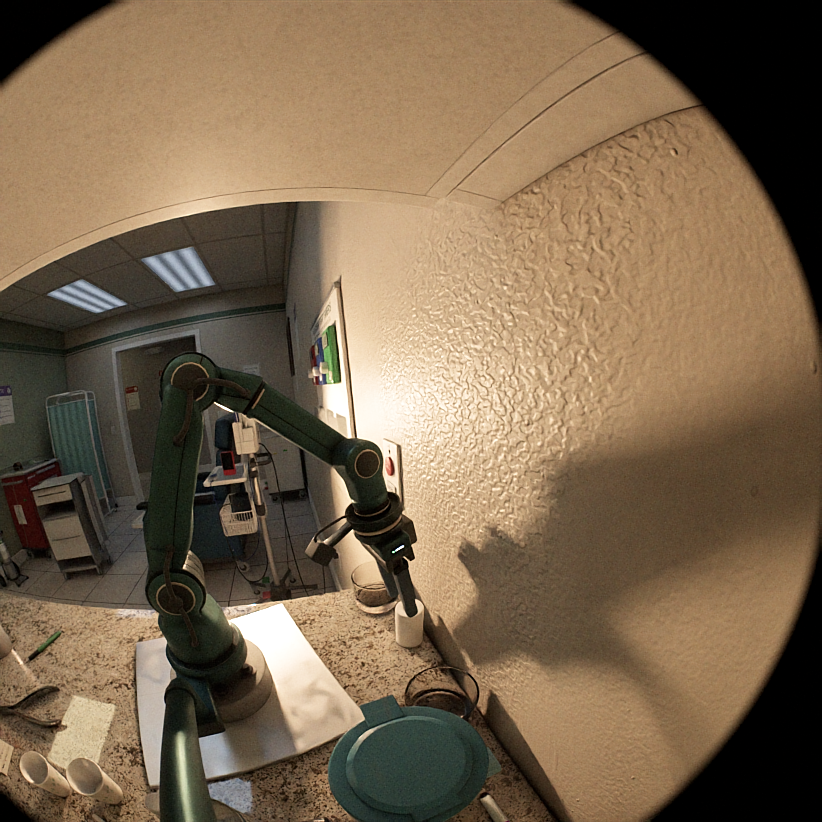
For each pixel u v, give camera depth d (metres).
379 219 0.408
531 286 0.175
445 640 0.379
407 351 0.412
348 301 0.677
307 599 0.565
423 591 0.456
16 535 1.878
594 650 0.129
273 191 0.156
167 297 3.268
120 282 2.380
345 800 0.101
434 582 0.411
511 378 0.220
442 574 0.384
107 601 1.636
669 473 0.093
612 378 0.127
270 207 1.824
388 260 0.413
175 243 2.015
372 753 0.138
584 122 0.056
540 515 0.201
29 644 0.292
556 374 0.172
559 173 0.109
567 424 0.169
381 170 0.140
